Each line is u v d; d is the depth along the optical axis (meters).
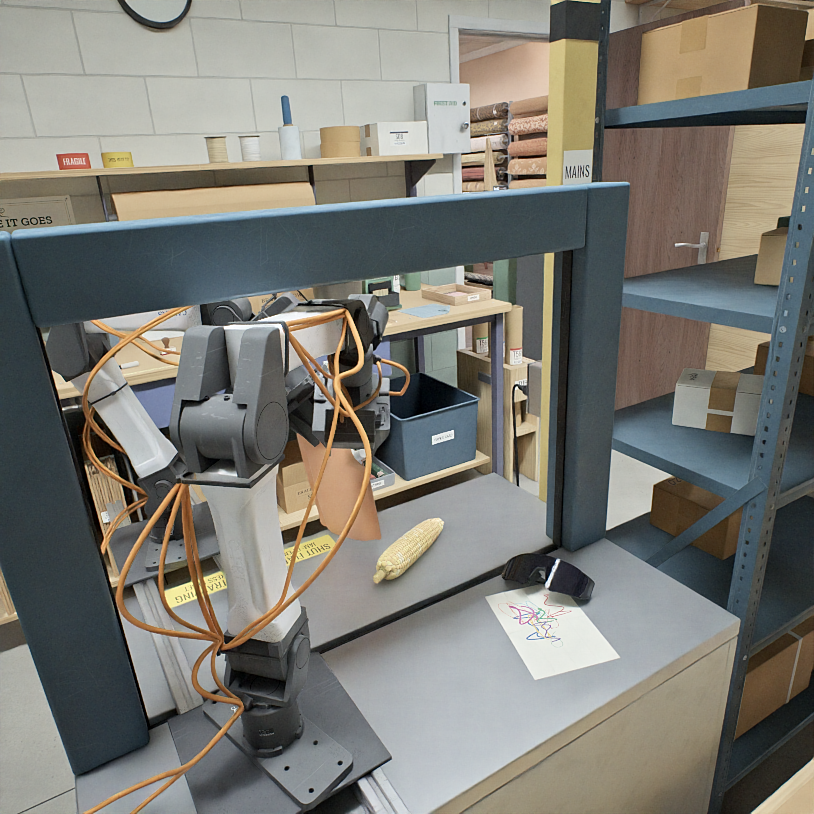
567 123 1.071
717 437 1.322
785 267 0.951
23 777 1.616
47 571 0.625
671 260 3.150
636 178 3.213
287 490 2.438
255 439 0.541
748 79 1.014
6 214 2.215
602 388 0.977
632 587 0.968
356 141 2.549
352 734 0.699
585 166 1.118
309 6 2.533
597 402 0.980
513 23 3.011
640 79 1.172
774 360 0.999
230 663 0.662
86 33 2.187
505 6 2.979
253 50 2.474
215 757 0.681
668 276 1.373
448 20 2.849
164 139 2.405
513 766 0.700
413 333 2.394
